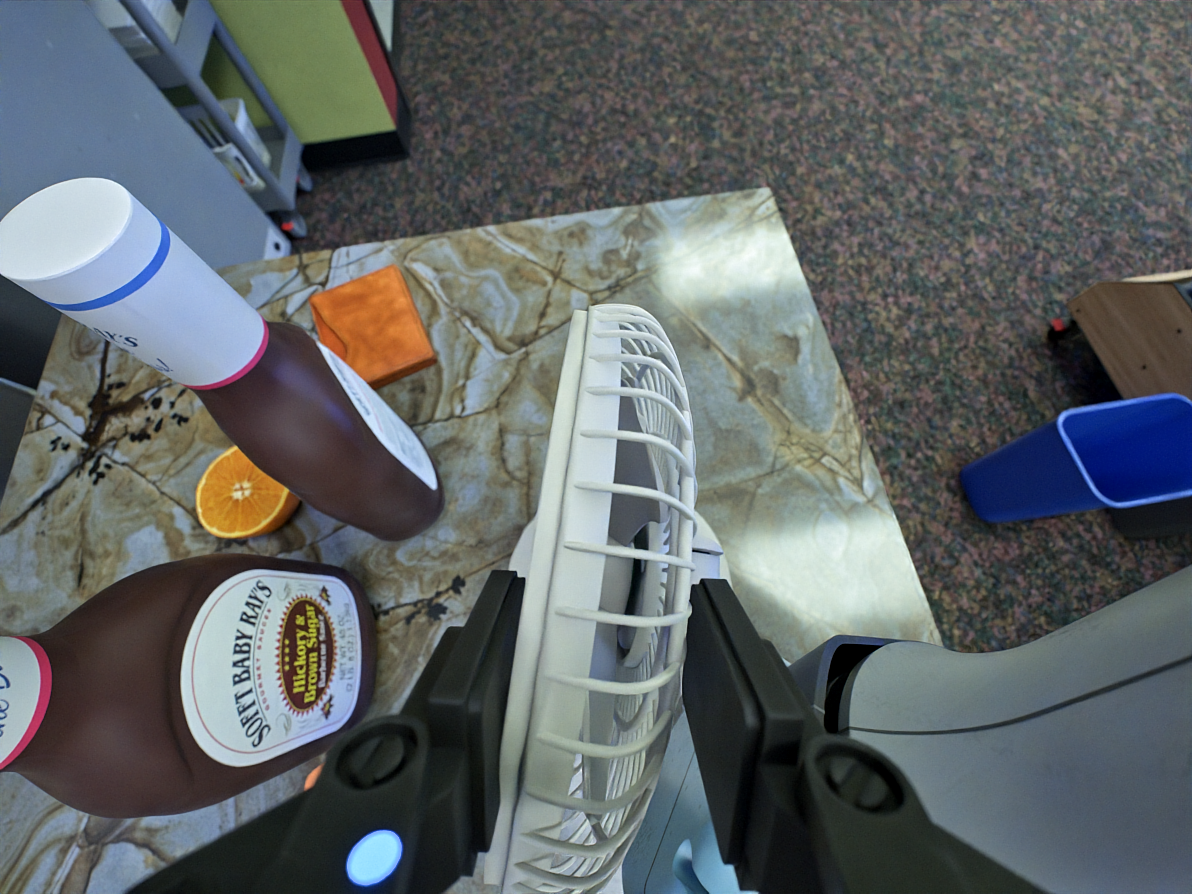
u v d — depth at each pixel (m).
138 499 0.348
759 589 0.305
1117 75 1.594
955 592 1.023
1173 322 0.946
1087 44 1.660
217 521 0.306
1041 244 1.346
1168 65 1.604
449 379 0.372
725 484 0.331
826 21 1.766
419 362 0.364
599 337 0.102
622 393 0.086
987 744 0.080
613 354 0.093
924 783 0.083
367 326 0.373
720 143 1.551
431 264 0.415
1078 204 1.394
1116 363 1.063
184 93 1.315
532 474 0.340
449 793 0.054
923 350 1.239
